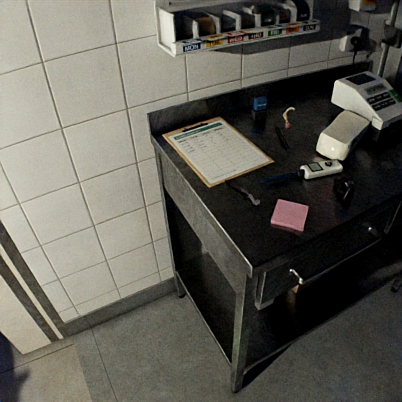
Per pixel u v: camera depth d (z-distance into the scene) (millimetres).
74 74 892
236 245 770
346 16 1193
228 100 1169
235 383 1257
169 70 1019
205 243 994
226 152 1013
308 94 1286
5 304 1255
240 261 772
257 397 1342
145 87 1017
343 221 810
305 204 856
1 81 807
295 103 1234
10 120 878
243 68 1136
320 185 906
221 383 1392
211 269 1536
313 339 1516
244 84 1179
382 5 1237
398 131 1069
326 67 1306
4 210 1027
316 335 1529
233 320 1353
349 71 1356
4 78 806
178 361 1468
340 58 1310
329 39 1226
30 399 1333
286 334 1299
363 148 1025
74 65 877
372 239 874
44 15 764
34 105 888
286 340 1281
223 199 878
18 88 840
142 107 1053
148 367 1450
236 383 1262
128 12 858
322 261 886
